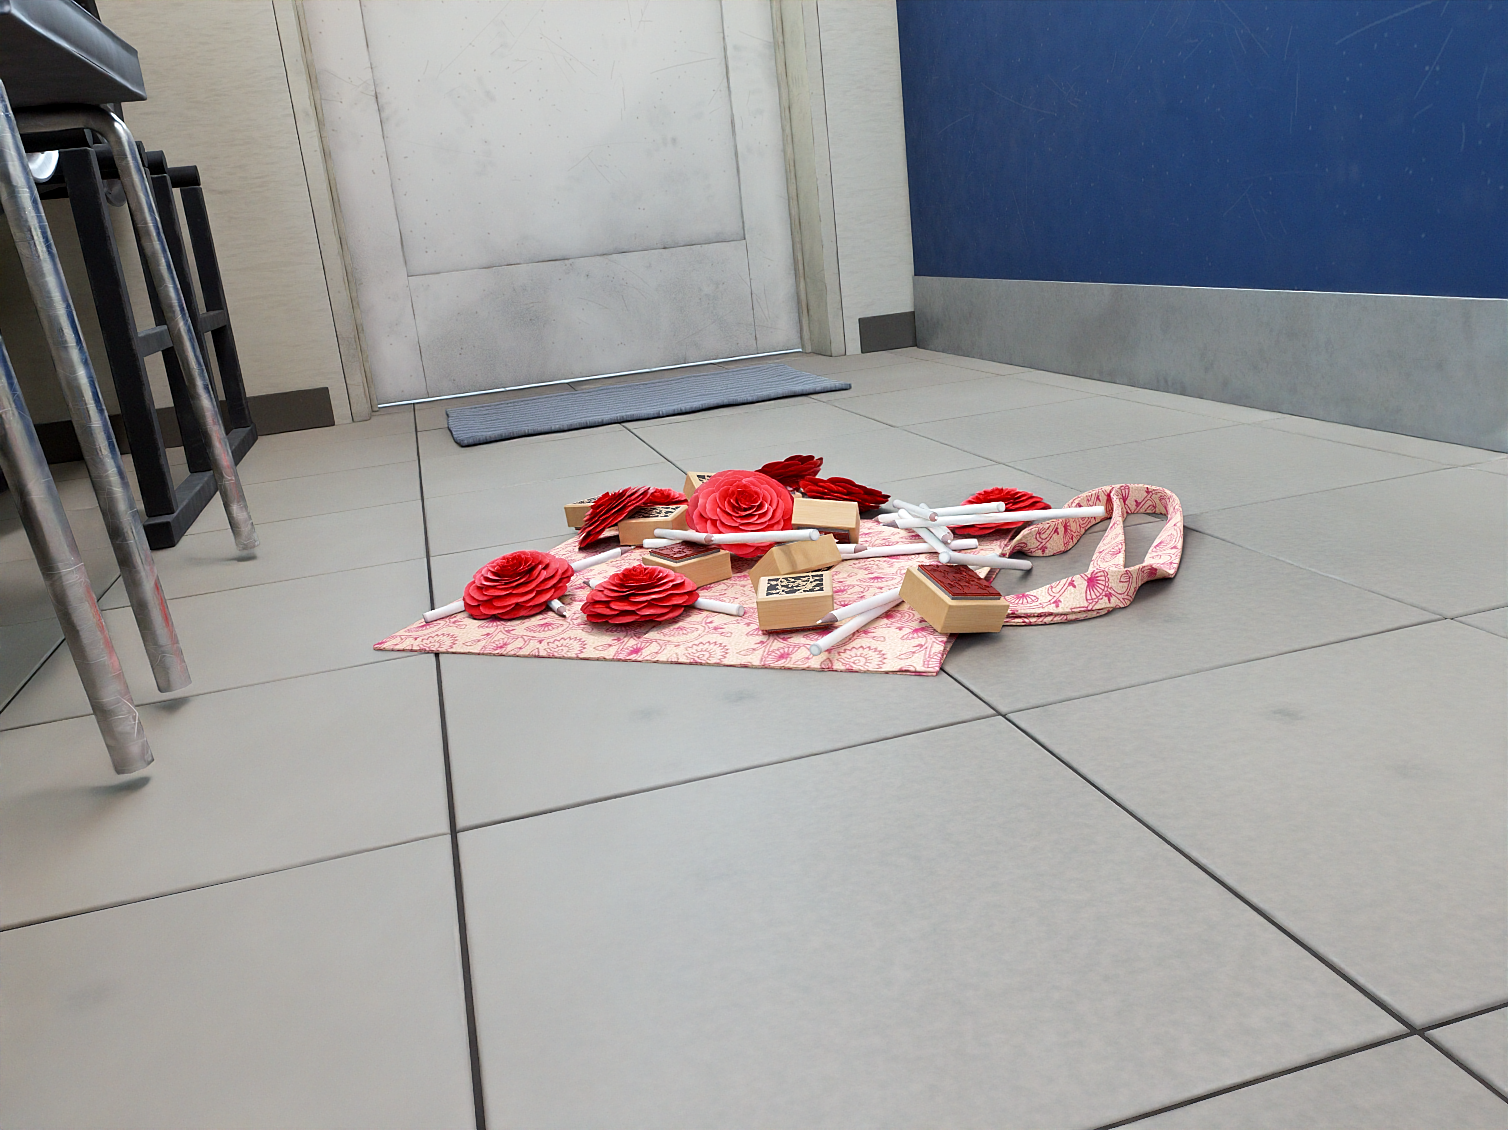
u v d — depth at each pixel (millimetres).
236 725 799
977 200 2098
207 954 533
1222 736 636
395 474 1657
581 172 2404
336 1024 474
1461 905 473
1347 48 1252
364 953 521
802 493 1289
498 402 2214
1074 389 1762
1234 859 522
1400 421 1263
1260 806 562
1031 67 1854
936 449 1441
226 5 2028
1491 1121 368
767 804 615
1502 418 1142
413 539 1268
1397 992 428
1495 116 1100
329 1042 464
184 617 1068
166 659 837
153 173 1694
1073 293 1839
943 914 505
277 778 709
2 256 2026
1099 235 1752
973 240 2138
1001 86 1952
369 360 2356
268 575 1183
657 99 2410
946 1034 432
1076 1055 415
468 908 548
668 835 594
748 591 931
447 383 2415
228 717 815
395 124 2295
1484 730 612
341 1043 462
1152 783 594
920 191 2316
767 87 2447
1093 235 1767
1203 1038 417
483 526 1294
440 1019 470
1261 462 1211
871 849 562
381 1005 483
